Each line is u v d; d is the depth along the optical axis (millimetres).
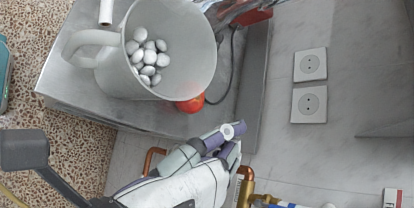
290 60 501
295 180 391
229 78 542
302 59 466
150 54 293
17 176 721
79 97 278
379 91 328
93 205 115
